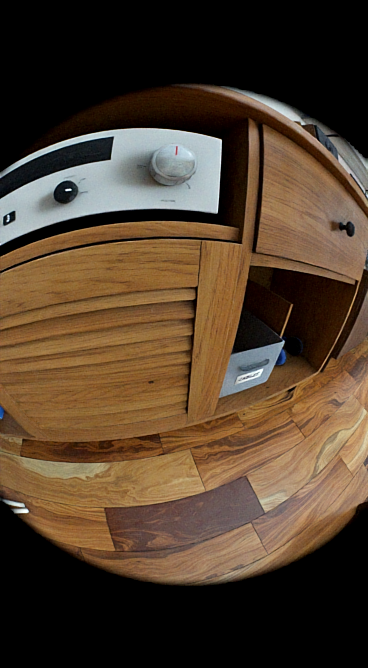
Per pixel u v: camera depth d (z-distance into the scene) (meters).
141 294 0.187
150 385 0.274
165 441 0.470
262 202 0.155
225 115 0.080
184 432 0.502
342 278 0.305
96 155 0.086
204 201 0.155
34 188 0.077
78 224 0.188
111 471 0.358
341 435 0.418
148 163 0.113
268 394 0.463
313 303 0.533
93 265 0.146
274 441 0.462
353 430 0.417
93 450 0.402
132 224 0.147
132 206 0.138
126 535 0.195
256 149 0.111
